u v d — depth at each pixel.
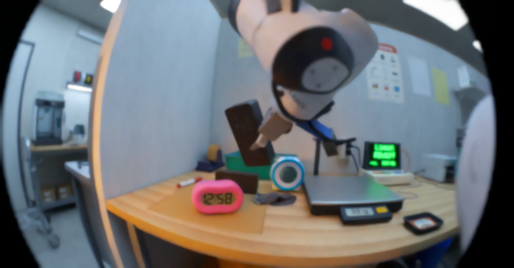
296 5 0.129
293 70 0.149
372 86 0.859
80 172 0.497
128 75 0.428
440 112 0.713
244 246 0.278
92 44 1.696
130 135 0.464
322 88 0.179
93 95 0.354
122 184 0.425
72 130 1.609
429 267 0.424
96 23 1.554
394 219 0.308
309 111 0.259
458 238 0.521
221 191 0.402
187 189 0.567
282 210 0.446
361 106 0.880
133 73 0.448
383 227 0.287
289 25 0.131
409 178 0.553
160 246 0.568
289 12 0.135
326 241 0.281
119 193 0.408
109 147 0.382
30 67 0.708
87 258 0.702
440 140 0.715
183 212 0.391
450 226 0.162
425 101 0.754
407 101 0.797
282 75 0.158
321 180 0.596
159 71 0.571
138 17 0.404
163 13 0.515
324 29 0.124
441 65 0.682
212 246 0.275
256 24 0.158
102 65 0.350
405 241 0.205
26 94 0.737
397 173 0.602
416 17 1.068
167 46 0.589
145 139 0.534
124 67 0.406
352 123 0.894
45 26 0.719
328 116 0.926
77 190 0.573
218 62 1.068
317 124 0.315
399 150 0.683
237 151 0.990
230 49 1.051
